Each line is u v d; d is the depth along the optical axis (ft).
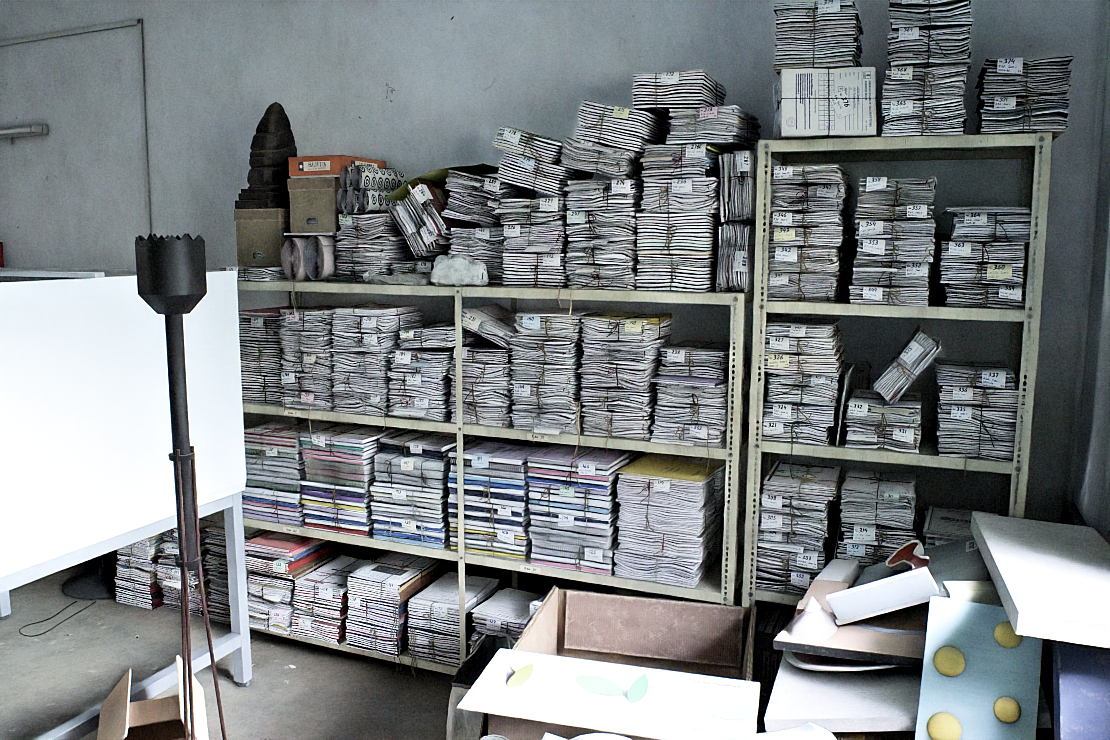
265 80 13.275
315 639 12.143
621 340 10.204
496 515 10.801
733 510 9.600
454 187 10.896
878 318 10.328
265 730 10.412
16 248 15.910
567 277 10.324
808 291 9.208
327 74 12.834
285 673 11.815
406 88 12.359
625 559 10.228
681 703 7.357
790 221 9.019
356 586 11.737
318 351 11.552
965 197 9.799
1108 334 8.682
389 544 11.444
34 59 15.145
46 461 8.552
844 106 8.658
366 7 12.443
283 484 12.079
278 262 12.192
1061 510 9.623
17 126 15.513
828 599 7.686
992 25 9.466
